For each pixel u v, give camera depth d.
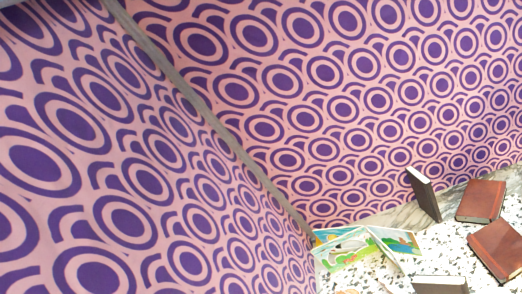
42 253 0.336
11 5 0.417
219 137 0.813
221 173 0.751
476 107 1.168
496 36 1.026
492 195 1.251
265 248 0.807
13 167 0.343
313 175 1.032
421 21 0.889
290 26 0.757
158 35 0.663
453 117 1.148
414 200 1.315
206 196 0.656
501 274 0.978
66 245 0.362
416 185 1.131
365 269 1.068
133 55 0.616
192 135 0.699
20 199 0.337
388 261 1.088
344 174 1.084
